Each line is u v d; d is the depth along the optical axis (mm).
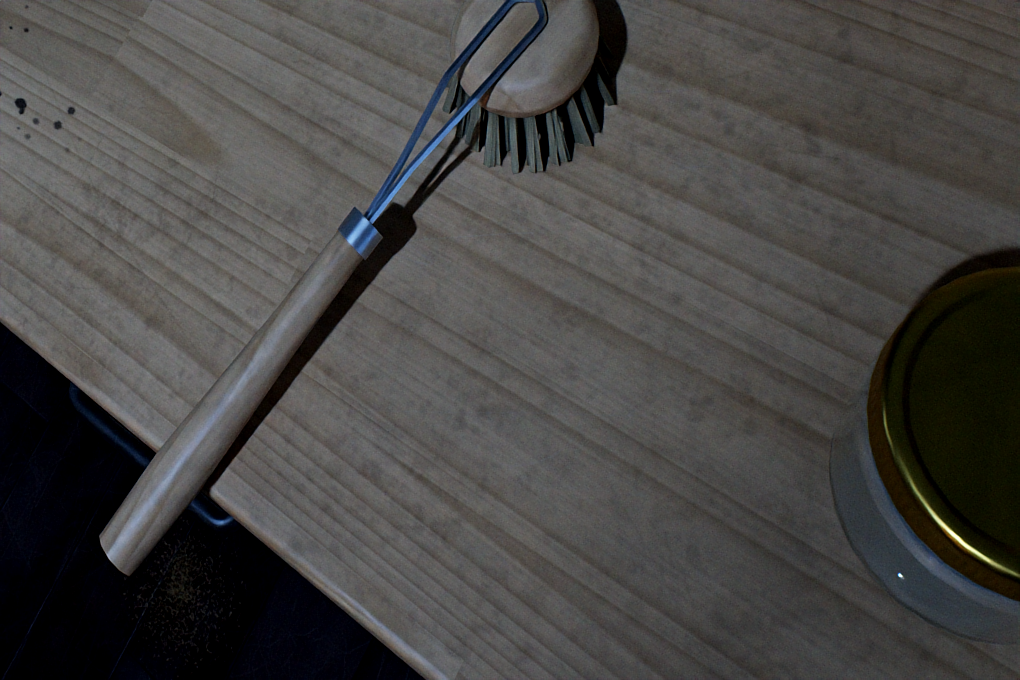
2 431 1462
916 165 317
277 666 1201
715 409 314
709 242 332
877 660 277
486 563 323
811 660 283
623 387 326
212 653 1236
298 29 424
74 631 1313
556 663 306
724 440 310
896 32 333
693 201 339
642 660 298
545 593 314
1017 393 238
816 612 286
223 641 1236
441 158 378
